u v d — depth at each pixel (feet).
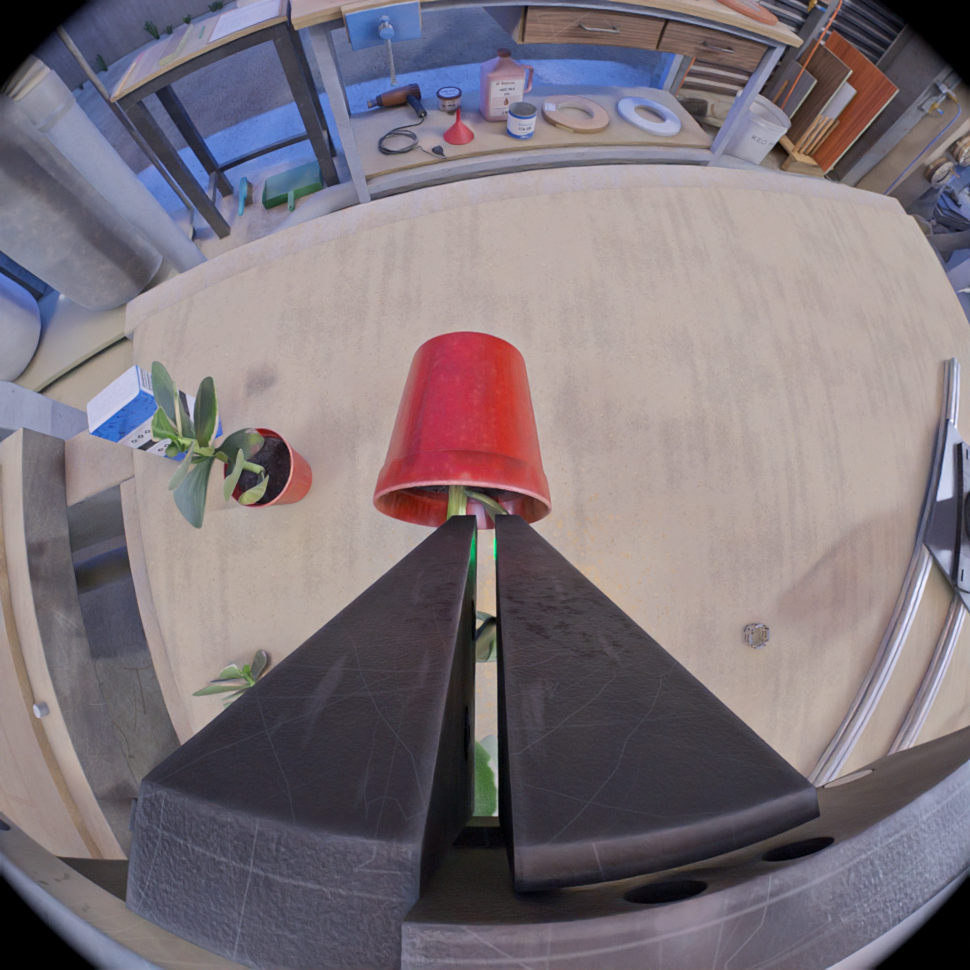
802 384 1.091
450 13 5.474
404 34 1.990
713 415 1.061
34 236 1.946
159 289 1.144
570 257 1.120
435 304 1.083
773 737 0.928
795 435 1.064
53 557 1.126
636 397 1.060
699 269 1.135
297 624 0.951
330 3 1.670
